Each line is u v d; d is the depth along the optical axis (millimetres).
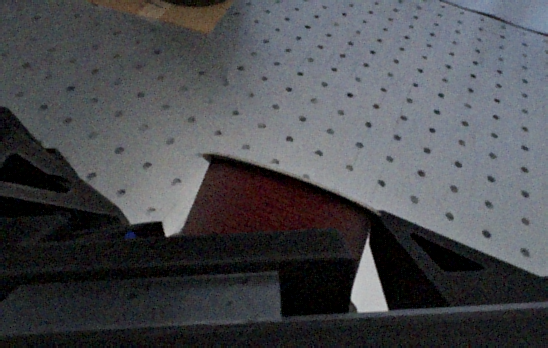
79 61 440
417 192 366
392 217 92
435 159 398
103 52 456
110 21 502
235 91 435
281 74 467
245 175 87
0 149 89
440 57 535
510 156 414
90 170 340
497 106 473
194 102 415
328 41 530
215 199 91
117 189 330
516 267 66
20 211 93
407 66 510
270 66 475
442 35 578
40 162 94
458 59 537
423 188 370
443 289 60
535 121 461
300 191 82
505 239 341
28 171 99
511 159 411
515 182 389
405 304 76
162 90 422
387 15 601
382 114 437
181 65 456
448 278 64
